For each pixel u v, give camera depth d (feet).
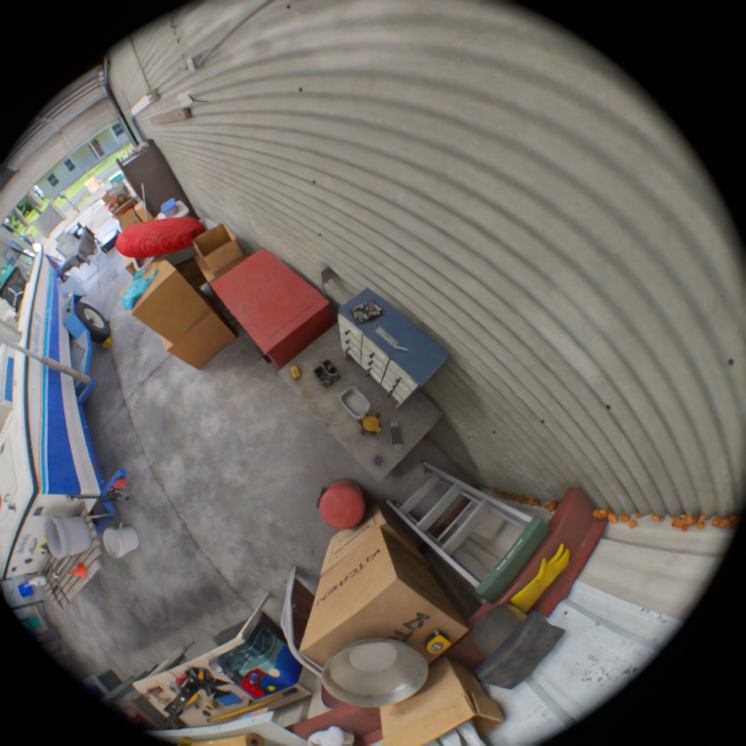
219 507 5.584
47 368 3.622
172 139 4.226
